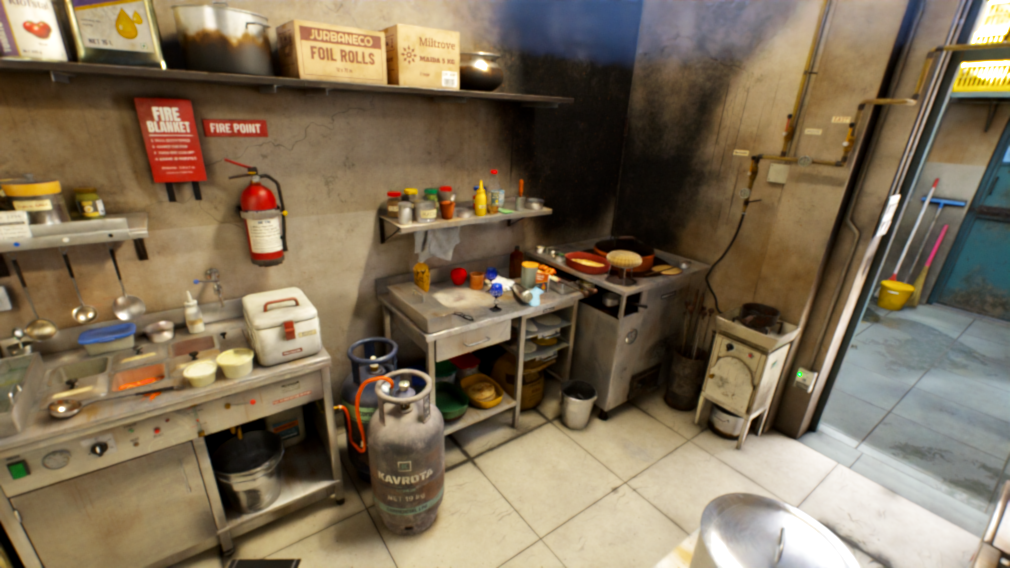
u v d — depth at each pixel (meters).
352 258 2.373
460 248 2.765
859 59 2.041
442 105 2.385
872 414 2.992
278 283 2.191
